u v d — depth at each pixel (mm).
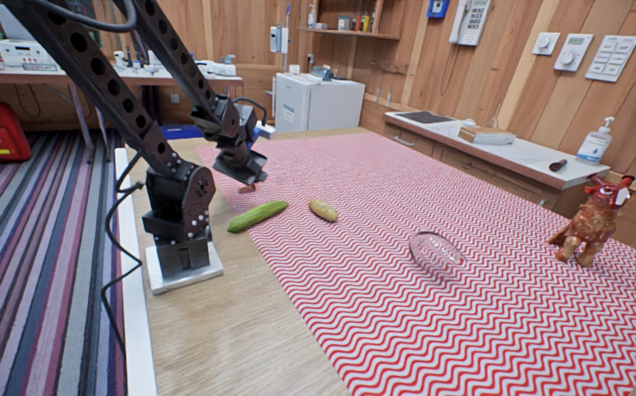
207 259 555
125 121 368
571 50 1302
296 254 640
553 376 450
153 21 375
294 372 418
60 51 271
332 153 1224
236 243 655
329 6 2760
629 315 578
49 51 294
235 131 612
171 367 407
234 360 424
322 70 2412
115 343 1200
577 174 1130
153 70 2650
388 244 705
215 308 499
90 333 1227
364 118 2610
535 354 480
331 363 434
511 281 632
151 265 548
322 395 394
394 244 707
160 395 375
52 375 1073
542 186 1148
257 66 3704
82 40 310
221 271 561
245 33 3470
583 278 664
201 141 1200
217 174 946
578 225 673
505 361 464
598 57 1236
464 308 552
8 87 2716
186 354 425
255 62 3677
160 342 437
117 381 1076
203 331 459
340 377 417
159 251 497
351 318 507
